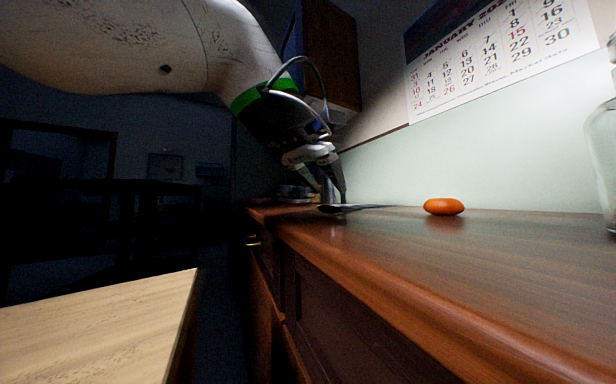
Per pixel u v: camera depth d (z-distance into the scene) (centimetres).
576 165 26.4
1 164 180.2
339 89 63.8
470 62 38.3
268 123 19.5
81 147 398.3
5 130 182.7
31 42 8.6
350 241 11.5
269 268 31.7
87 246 231.5
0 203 68.1
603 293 5.1
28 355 7.9
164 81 13.8
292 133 22.3
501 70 33.8
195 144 258.0
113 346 8.4
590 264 7.2
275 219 24.0
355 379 10.8
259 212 36.1
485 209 32.9
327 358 13.7
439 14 44.3
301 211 36.5
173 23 11.7
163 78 13.4
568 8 27.2
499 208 33.7
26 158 283.9
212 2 13.6
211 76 16.1
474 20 37.8
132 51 10.9
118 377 6.9
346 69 67.3
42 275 142.6
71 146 373.1
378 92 62.2
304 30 58.6
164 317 10.3
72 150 375.7
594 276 6.1
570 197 26.8
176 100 252.4
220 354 67.1
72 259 180.7
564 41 27.5
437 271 6.8
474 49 37.7
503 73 33.6
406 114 52.1
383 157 59.4
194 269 17.3
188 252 196.8
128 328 9.5
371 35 66.1
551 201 28.3
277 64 18.2
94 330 9.4
